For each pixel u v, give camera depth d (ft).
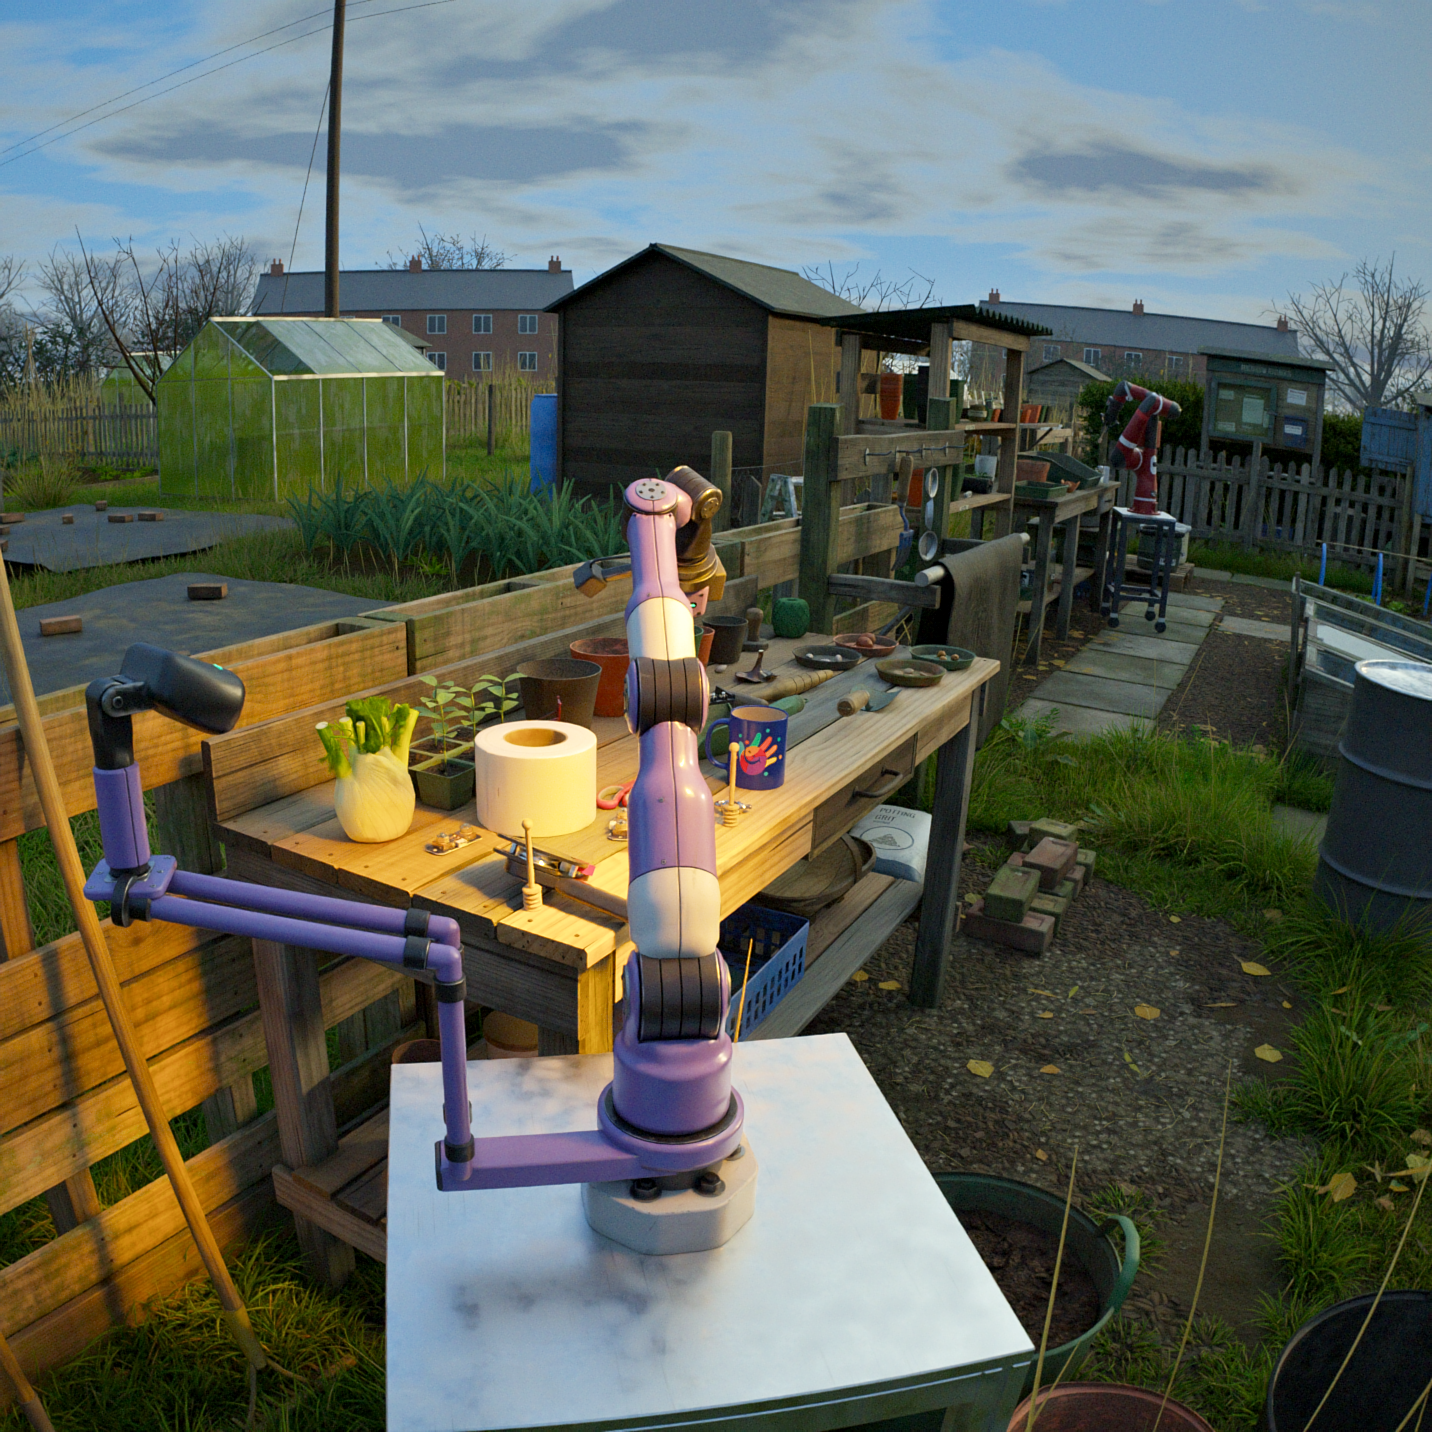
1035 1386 1.907
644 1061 2.888
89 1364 4.458
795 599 8.405
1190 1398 4.780
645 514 3.329
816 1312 2.730
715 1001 2.837
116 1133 4.802
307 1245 5.558
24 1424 4.222
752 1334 2.658
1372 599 23.750
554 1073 3.751
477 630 6.418
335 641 5.515
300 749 5.132
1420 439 27.554
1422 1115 6.768
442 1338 2.612
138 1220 4.964
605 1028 4.241
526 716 5.966
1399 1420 3.926
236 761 4.822
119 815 2.512
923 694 7.050
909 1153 3.359
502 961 4.120
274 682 5.225
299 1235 5.571
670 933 2.850
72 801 4.386
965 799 8.087
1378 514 33.826
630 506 3.340
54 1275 4.543
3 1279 4.293
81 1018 4.568
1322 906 9.459
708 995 2.836
